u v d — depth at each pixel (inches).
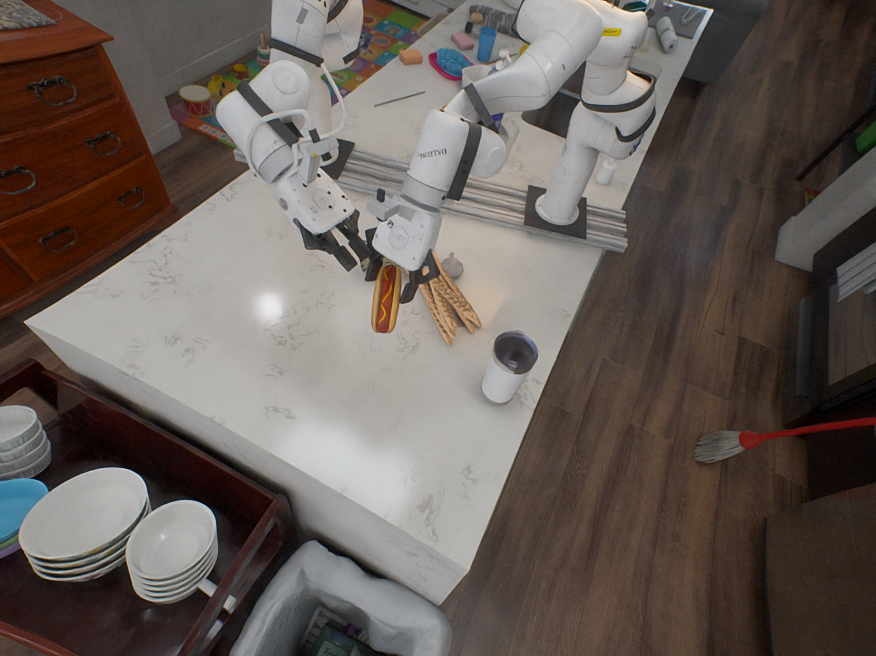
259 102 30.52
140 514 39.59
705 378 93.90
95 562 40.82
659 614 69.05
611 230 56.99
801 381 86.92
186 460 44.19
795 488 83.30
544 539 72.26
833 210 106.30
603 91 42.40
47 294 80.66
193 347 41.54
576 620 66.94
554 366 90.57
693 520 77.36
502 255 53.37
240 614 43.66
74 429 49.54
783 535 70.23
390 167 58.71
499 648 63.83
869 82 169.31
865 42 184.09
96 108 75.24
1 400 44.02
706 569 73.48
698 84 163.75
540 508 74.79
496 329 47.20
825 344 88.16
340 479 36.77
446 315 44.05
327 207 32.44
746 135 148.49
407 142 62.95
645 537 74.67
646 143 70.48
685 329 100.56
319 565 45.98
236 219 50.81
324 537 48.52
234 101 30.49
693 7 98.55
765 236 121.83
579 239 55.86
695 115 152.25
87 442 48.86
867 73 172.51
